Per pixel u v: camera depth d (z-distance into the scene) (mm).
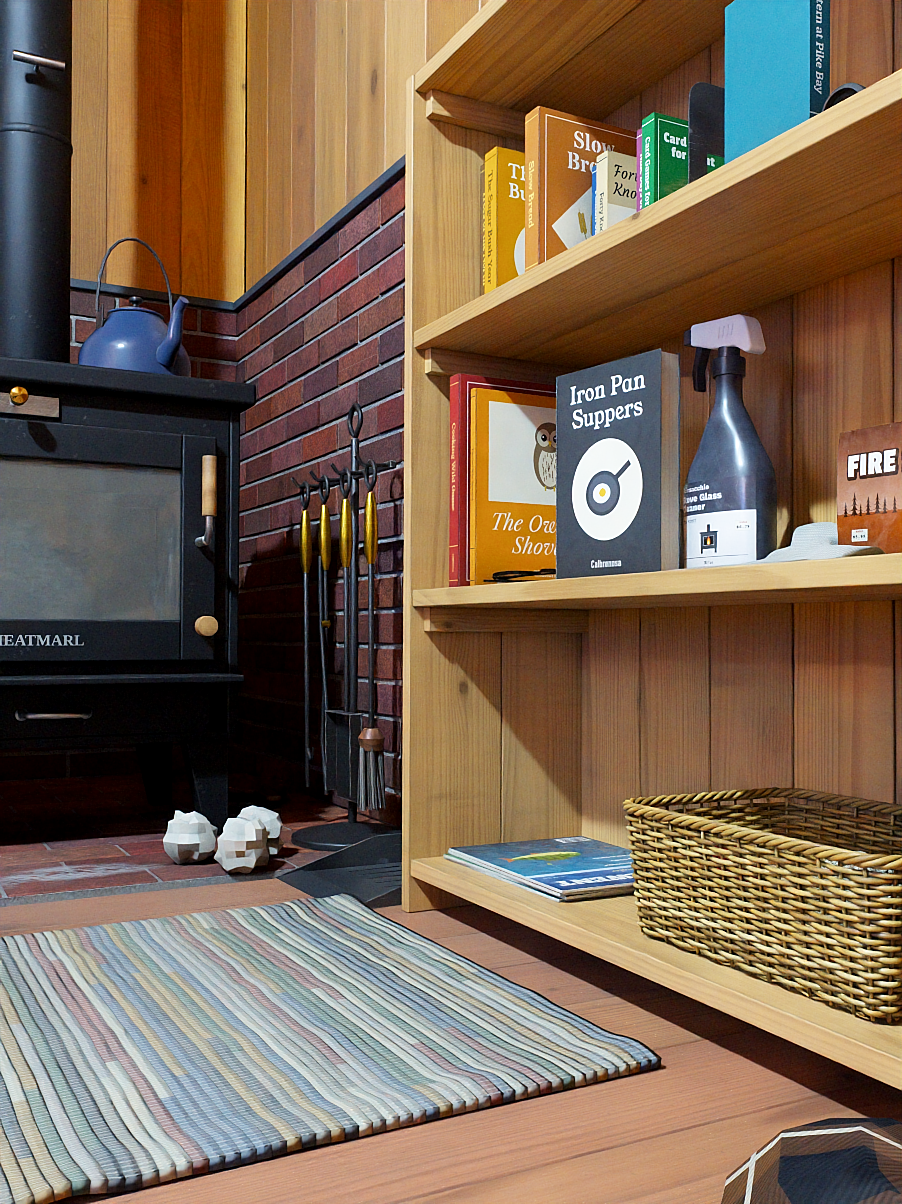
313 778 2469
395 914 1464
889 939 843
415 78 1495
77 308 2826
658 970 1019
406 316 1501
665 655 1437
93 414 1900
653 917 1083
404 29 2192
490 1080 890
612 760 1534
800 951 909
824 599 1117
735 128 1025
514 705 1550
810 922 900
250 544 2884
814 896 893
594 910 1201
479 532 1409
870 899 849
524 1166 774
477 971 1182
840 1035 834
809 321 1230
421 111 1501
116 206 2911
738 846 965
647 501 1167
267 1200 727
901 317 1122
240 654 2945
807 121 876
